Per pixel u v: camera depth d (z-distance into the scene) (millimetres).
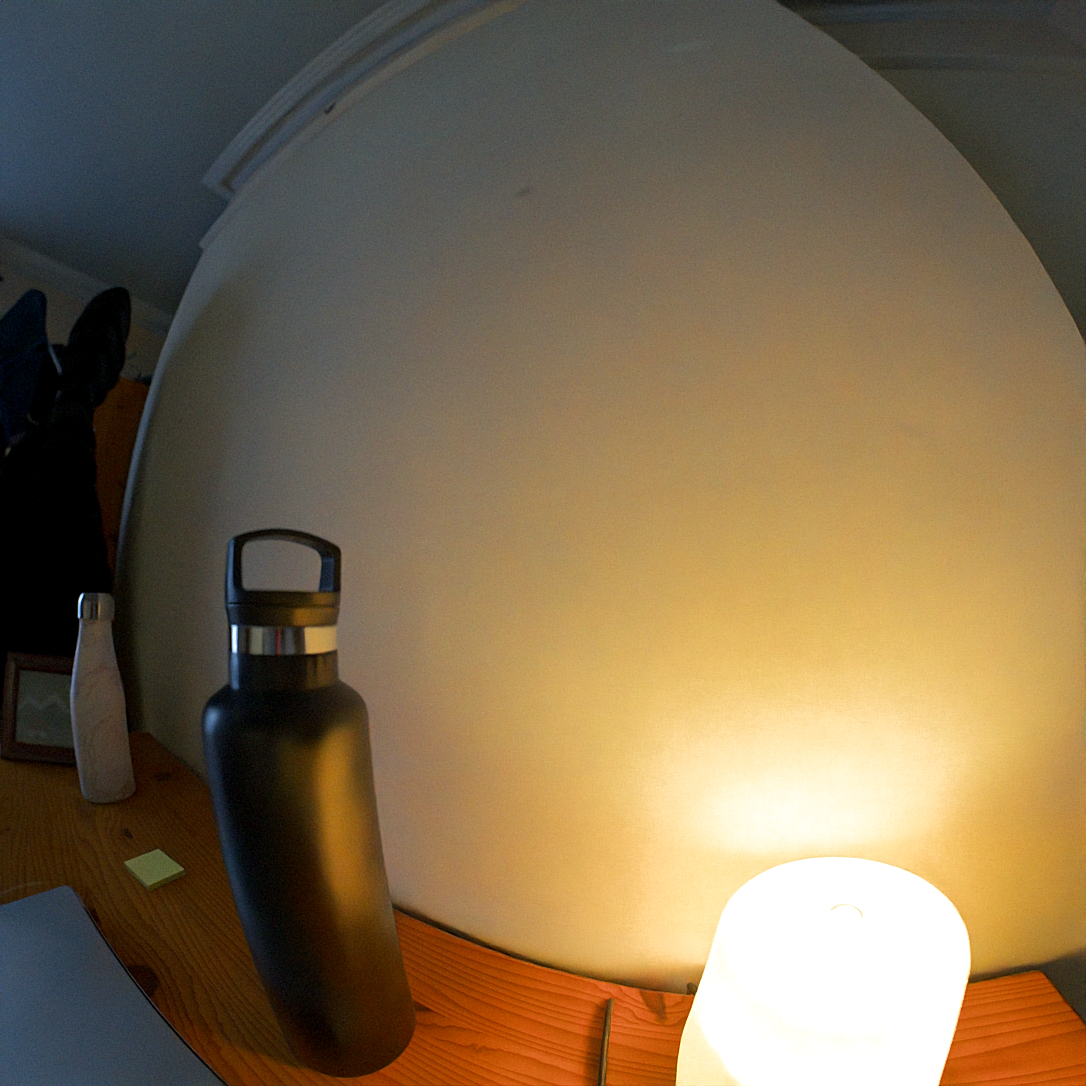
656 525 214
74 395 514
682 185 233
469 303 300
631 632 211
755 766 172
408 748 263
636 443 225
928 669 142
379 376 333
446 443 285
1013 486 128
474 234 315
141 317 1599
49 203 690
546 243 277
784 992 59
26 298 409
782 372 193
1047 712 102
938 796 125
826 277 185
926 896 70
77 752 246
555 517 240
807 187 191
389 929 125
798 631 175
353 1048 84
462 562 264
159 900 158
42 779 231
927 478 153
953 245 144
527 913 206
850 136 175
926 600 147
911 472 157
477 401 278
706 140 229
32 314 429
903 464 160
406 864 251
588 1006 138
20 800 178
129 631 653
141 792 300
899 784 137
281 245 548
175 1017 77
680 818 183
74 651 462
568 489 239
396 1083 82
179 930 139
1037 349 119
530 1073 94
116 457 908
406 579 282
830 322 183
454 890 231
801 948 72
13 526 402
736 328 207
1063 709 97
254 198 812
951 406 148
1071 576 106
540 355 262
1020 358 126
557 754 218
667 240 233
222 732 107
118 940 106
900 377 163
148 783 325
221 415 502
